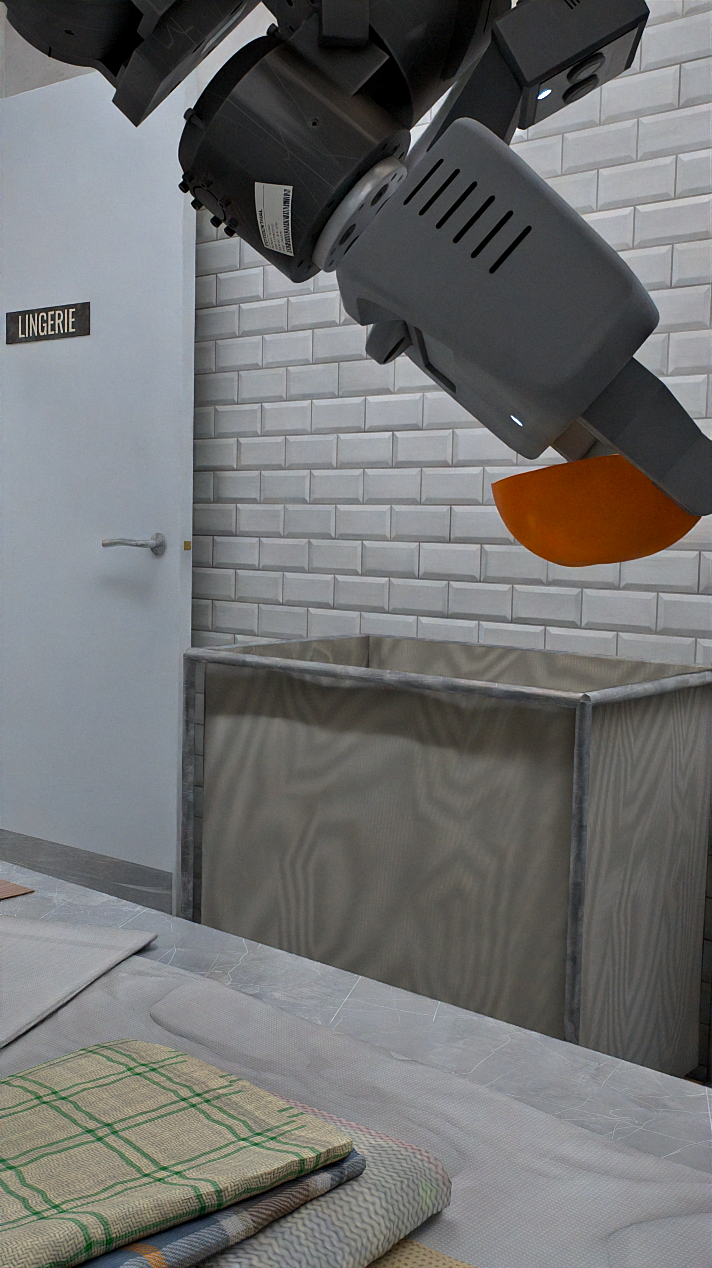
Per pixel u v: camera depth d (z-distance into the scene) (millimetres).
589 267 291
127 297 2724
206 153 373
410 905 1882
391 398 2515
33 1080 373
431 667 2408
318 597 2669
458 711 1814
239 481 2805
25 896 639
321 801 1988
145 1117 344
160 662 2723
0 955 541
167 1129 337
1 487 3021
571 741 1693
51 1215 291
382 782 1905
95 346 2794
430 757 1846
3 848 3090
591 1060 456
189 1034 469
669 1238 340
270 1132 336
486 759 1784
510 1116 409
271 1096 362
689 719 1967
